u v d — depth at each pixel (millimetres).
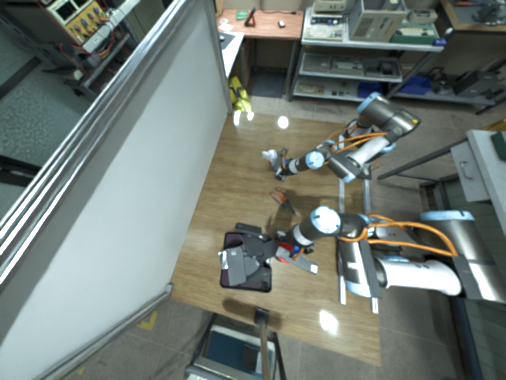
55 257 264
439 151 1086
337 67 1642
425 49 1310
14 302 227
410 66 1849
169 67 439
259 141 933
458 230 294
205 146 782
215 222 767
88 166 287
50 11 600
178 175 590
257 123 987
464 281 268
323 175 825
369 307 605
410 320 1199
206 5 544
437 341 1145
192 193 738
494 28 1190
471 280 267
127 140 355
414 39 1291
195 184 751
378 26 1274
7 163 723
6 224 201
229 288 636
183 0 412
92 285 338
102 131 277
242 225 726
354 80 2011
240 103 1734
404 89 1813
